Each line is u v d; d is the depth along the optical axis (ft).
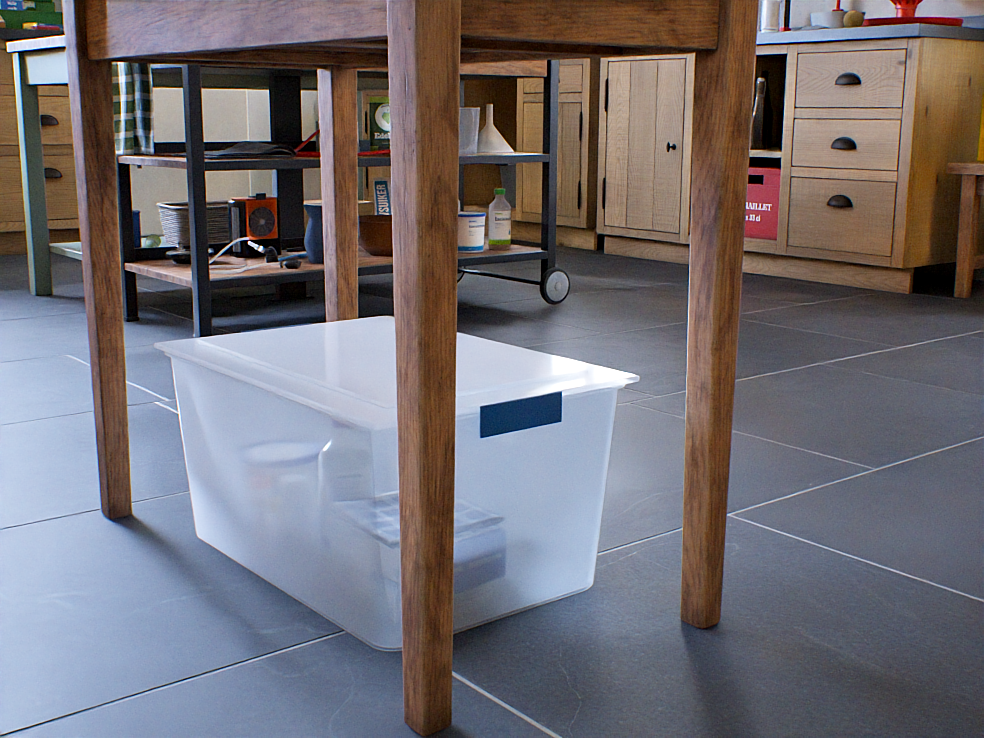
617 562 5.283
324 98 6.229
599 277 14.466
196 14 4.462
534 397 4.438
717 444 4.462
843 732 3.845
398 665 4.288
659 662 4.324
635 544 5.505
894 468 6.715
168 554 5.349
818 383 8.826
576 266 15.494
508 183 19.021
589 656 4.368
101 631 4.556
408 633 3.780
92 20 5.254
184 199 17.478
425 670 3.749
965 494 6.264
